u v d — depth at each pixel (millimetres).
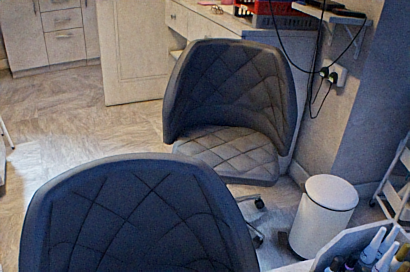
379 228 633
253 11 1443
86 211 817
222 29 1612
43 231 727
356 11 1270
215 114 1642
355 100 1527
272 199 2059
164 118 1522
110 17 2302
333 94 1645
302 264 719
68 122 2666
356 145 1756
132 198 848
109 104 2830
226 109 1627
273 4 1406
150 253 961
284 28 1512
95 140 2473
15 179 2172
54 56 3305
